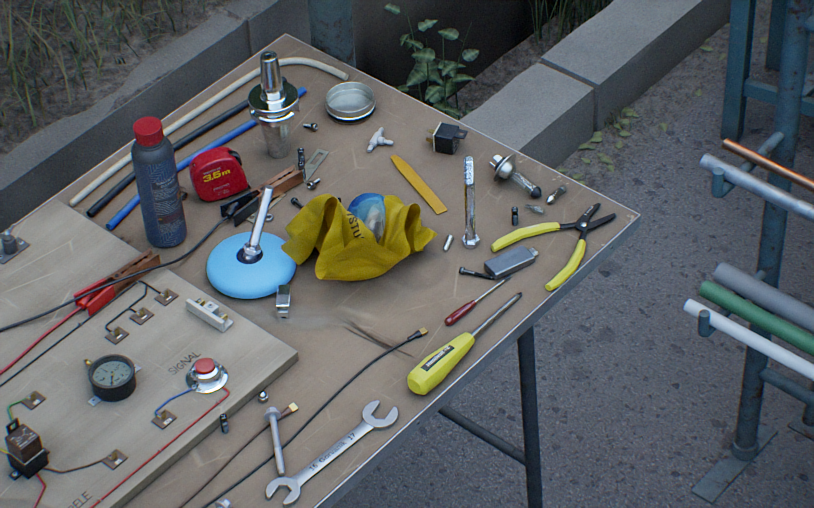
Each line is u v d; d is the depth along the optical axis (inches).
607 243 88.48
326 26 100.53
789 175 94.77
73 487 78.09
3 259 88.45
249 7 142.97
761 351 100.00
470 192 86.30
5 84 137.60
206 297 86.10
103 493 77.79
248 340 83.98
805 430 117.52
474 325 84.89
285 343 83.77
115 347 84.00
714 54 146.46
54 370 83.10
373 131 95.20
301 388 82.52
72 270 87.81
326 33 100.87
